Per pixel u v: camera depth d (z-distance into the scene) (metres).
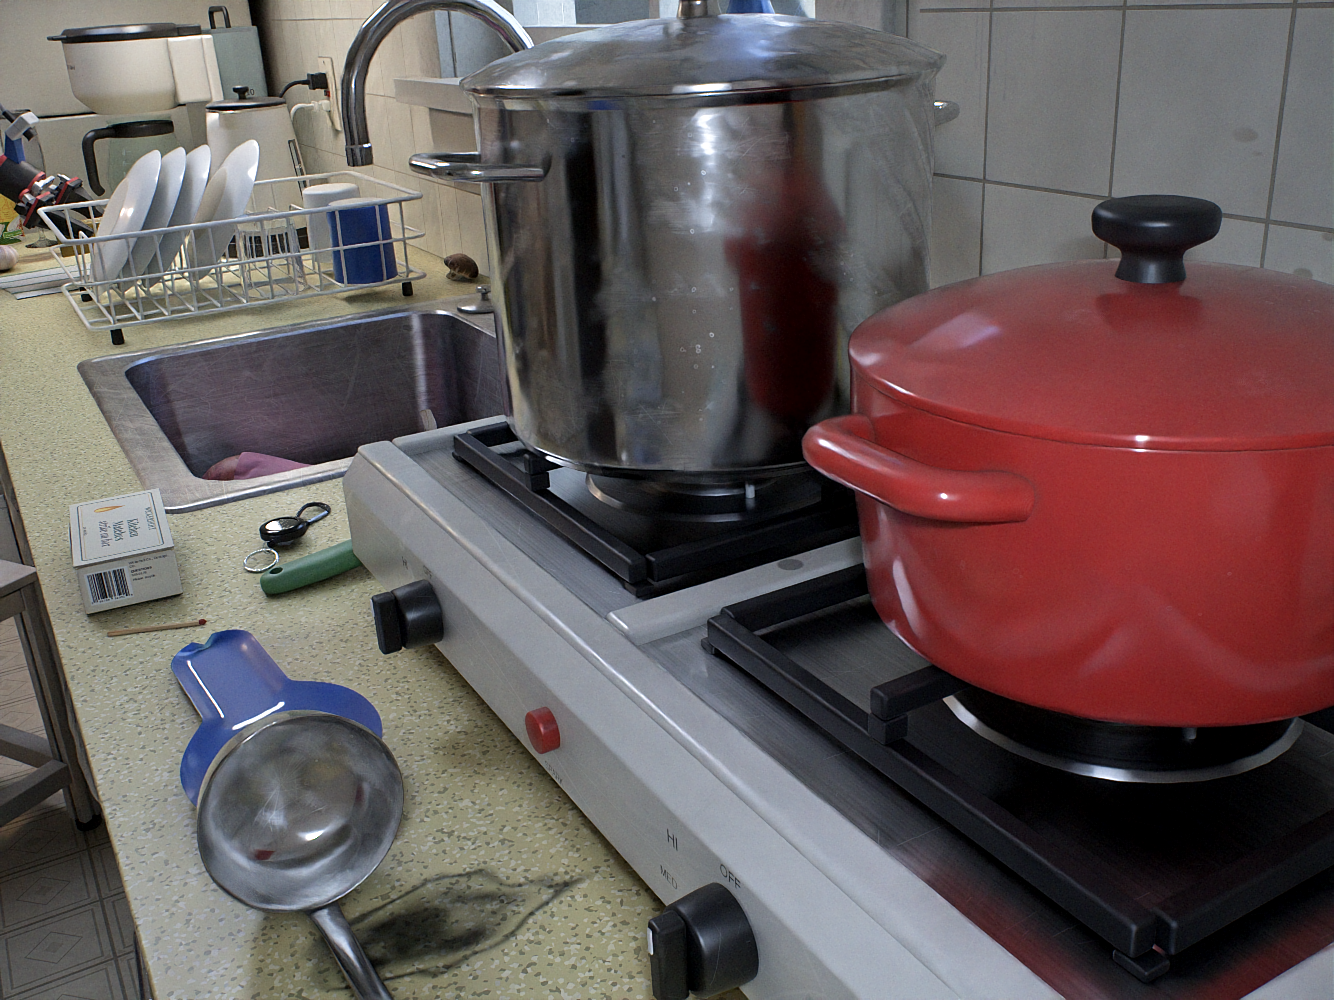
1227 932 0.365
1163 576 0.369
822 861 0.393
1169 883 0.385
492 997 0.482
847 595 0.558
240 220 1.472
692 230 0.562
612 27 0.621
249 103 1.878
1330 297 0.417
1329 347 0.379
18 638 2.796
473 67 1.649
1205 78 0.692
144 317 1.582
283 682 0.680
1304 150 0.652
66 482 1.039
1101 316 0.403
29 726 2.446
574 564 0.621
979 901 0.382
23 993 1.778
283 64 2.334
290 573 0.819
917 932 0.360
